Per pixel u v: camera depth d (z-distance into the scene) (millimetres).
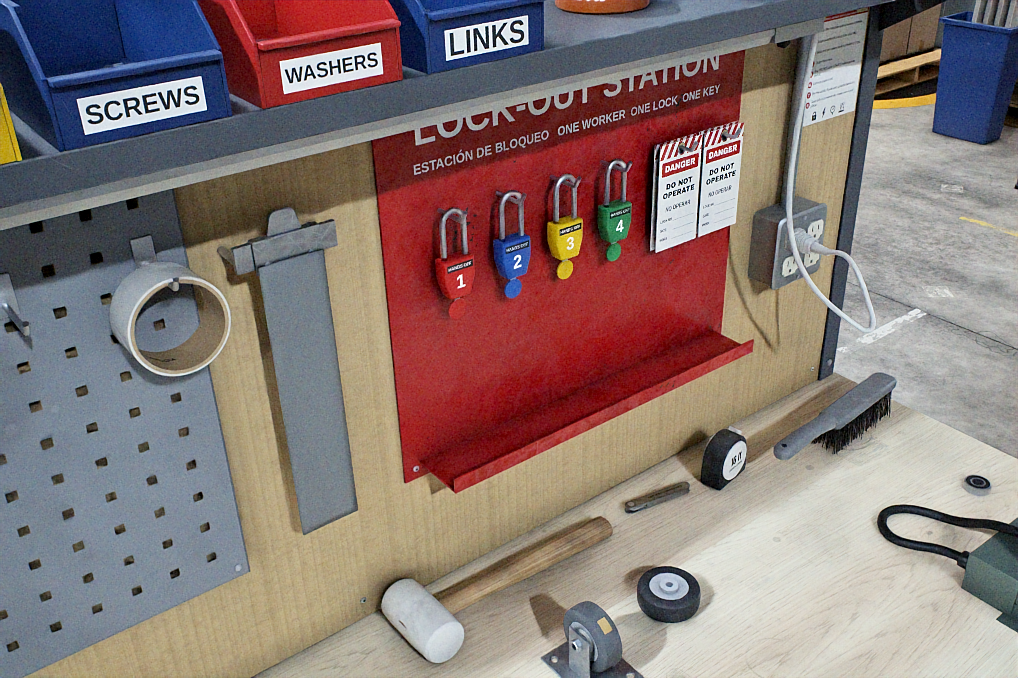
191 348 876
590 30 811
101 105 576
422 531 1213
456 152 1028
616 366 1315
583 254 1198
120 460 913
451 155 1026
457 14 689
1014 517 1340
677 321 1359
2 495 857
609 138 1153
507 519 1302
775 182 1383
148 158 605
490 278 1122
